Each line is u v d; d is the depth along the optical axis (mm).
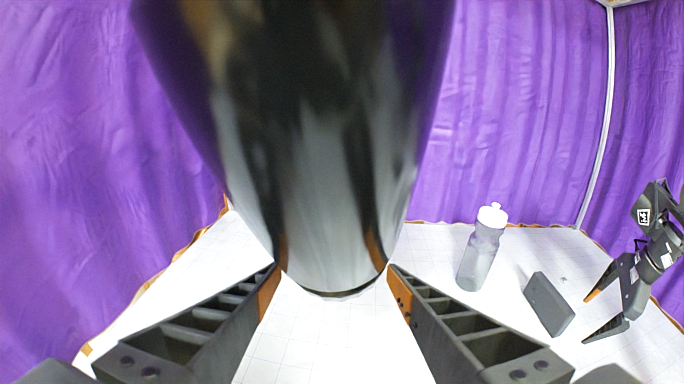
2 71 93
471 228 749
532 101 591
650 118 316
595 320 304
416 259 606
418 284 108
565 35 480
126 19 306
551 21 476
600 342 247
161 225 513
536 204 713
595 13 404
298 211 51
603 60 464
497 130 645
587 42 460
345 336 390
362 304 465
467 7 531
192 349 54
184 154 608
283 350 355
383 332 397
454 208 749
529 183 689
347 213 54
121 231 391
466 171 707
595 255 520
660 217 133
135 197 423
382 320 424
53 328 182
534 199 711
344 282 97
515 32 530
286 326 406
